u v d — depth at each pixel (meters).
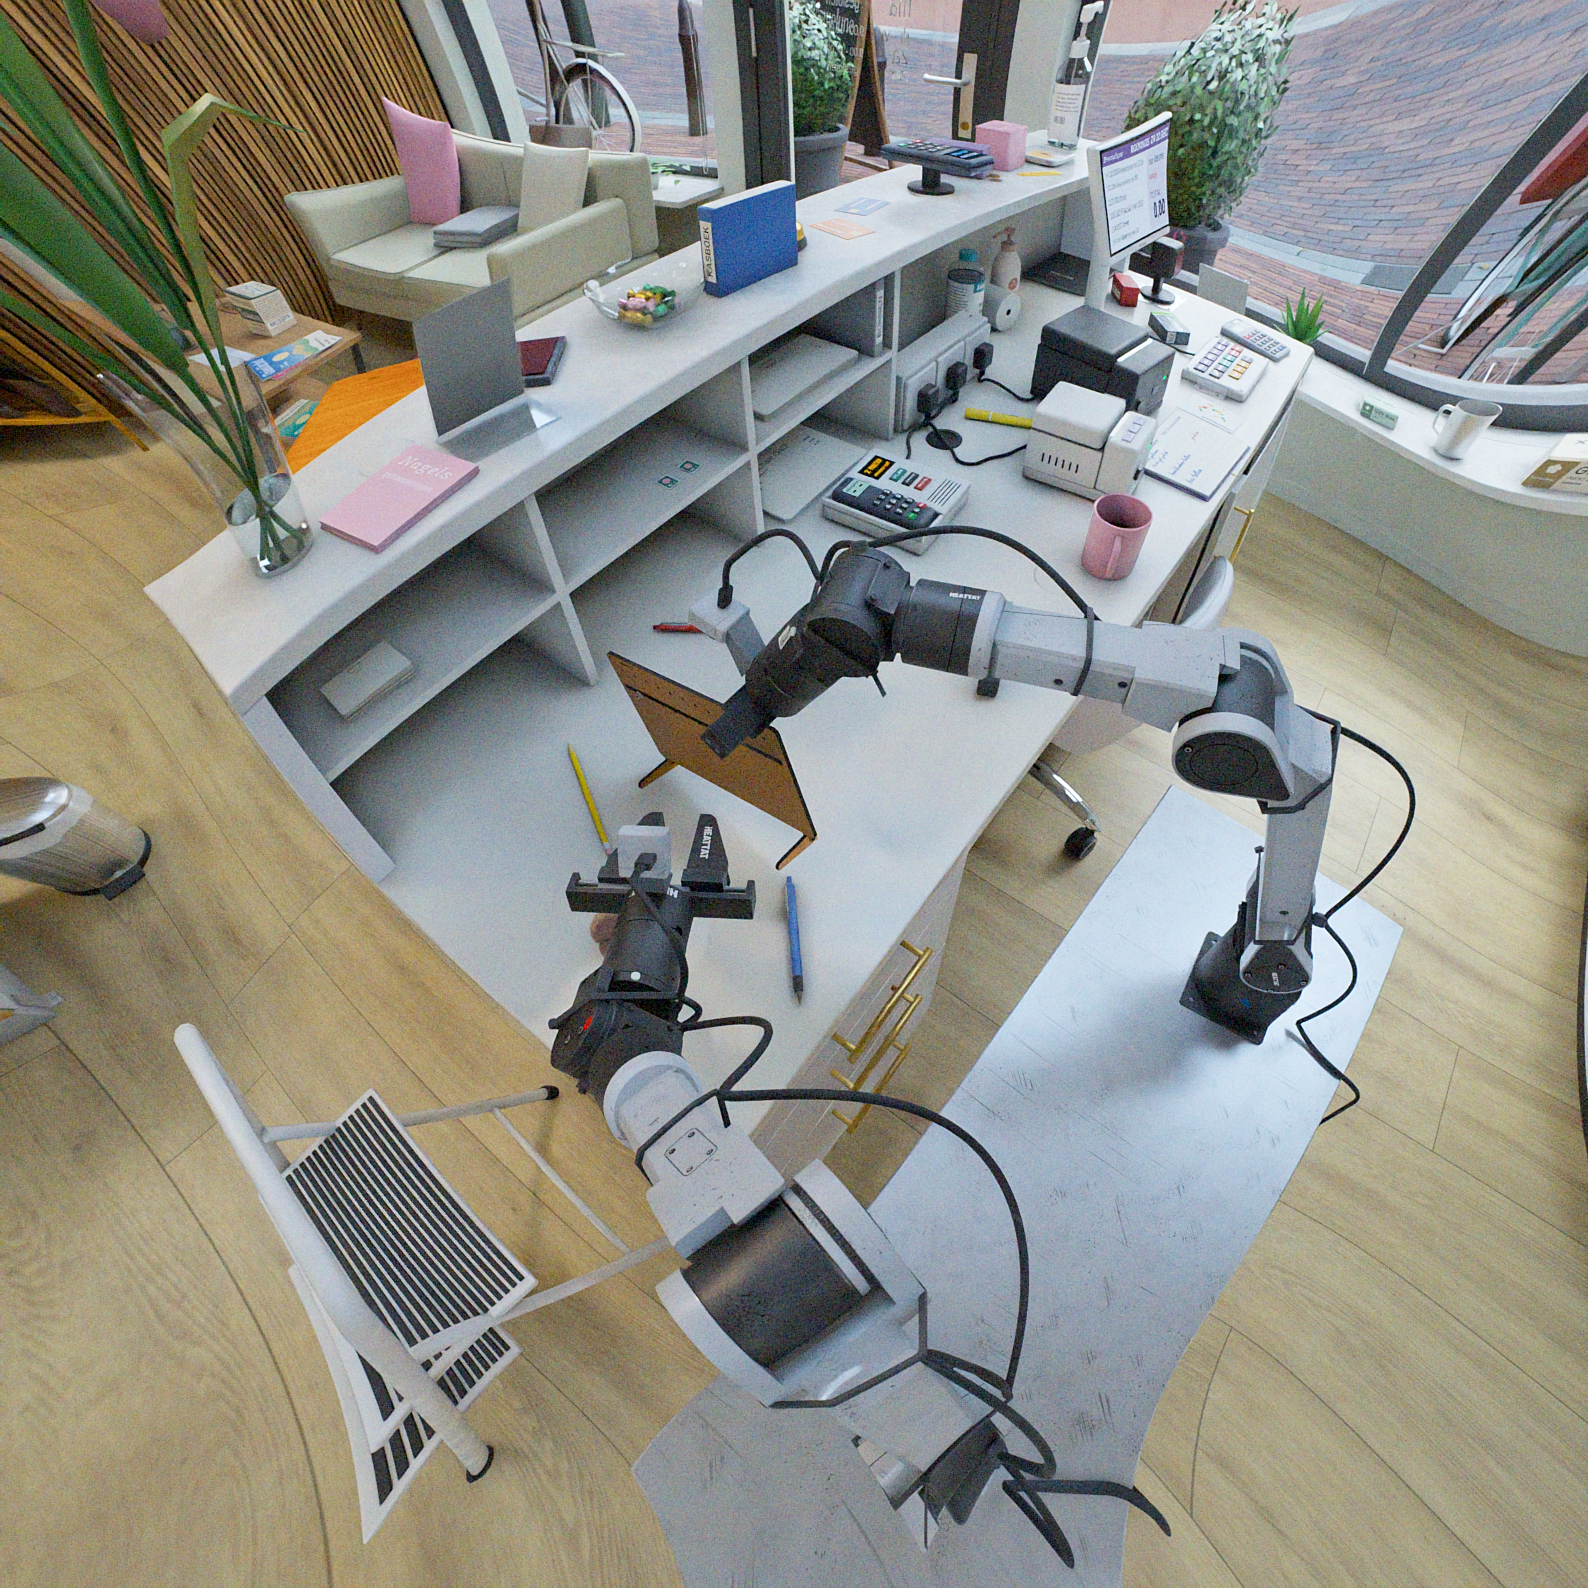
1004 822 1.791
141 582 2.384
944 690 1.016
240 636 0.644
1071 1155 0.705
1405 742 1.908
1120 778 1.856
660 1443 0.559
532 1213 1.337
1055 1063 0.753
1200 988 0.781
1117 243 1.318
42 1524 1.156
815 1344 0.328
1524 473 1.794
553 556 0.869
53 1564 1.138
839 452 1.299
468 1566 1.059
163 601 0.683
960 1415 0.406
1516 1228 1.271
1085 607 0.532
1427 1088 1.399
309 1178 0.934
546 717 0.998
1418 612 2.191
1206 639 0.505
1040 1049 0.761
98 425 2.972
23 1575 1.141
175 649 2.179
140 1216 1.306
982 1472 0.486
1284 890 0.604
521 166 2.822
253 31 2.992
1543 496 1.732
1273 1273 1.228
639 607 1.109
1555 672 2.059
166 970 1.572
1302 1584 1.059
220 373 0.578
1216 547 1.654
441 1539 1.072
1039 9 1.893
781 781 0.753
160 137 2.912
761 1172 0.355
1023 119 2.070
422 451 0.776
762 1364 0.308
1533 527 1.965
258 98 3.016
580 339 0.917
